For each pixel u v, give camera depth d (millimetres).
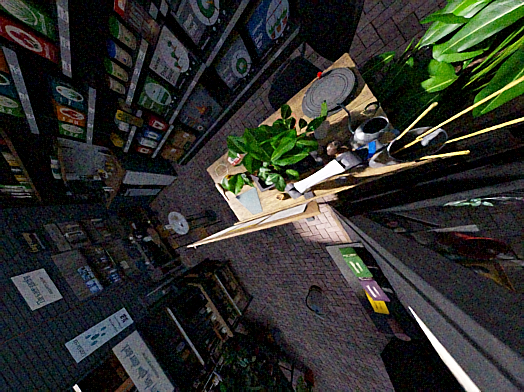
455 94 633
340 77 604
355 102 630
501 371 153
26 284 2231
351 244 735
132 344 1502
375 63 622
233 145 698
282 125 527
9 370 1859
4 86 888
